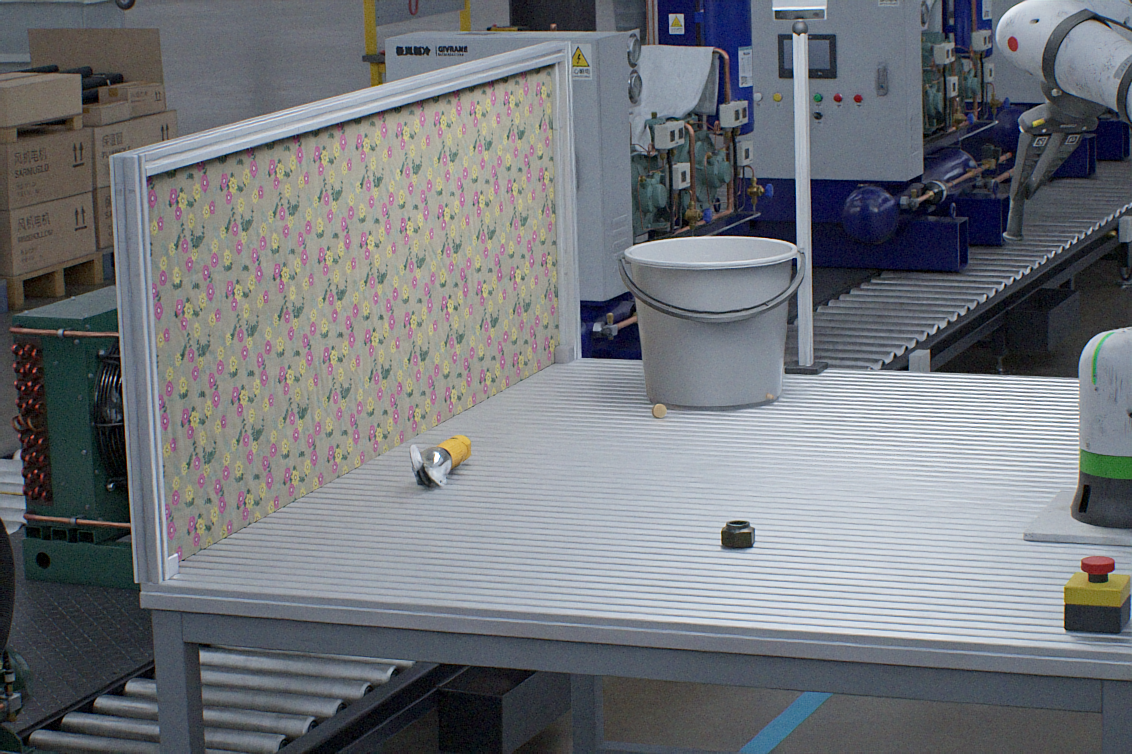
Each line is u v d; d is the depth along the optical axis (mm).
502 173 5038
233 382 4149
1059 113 4234
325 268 4410
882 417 4776
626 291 8025
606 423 4795
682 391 4864
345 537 4124
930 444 4577
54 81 11683
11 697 5002
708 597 3781
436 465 4368
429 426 4793
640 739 6174
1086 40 3956
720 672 3667
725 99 8772
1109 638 3536
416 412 4743
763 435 4674
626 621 3691
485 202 4974
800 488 4334
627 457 4554
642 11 22229
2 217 11473
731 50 8784
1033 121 4244
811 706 6353
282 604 3848
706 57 8752
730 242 5040
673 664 3687
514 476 4454
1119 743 3509
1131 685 3491
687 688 6508
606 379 5142
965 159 10773
